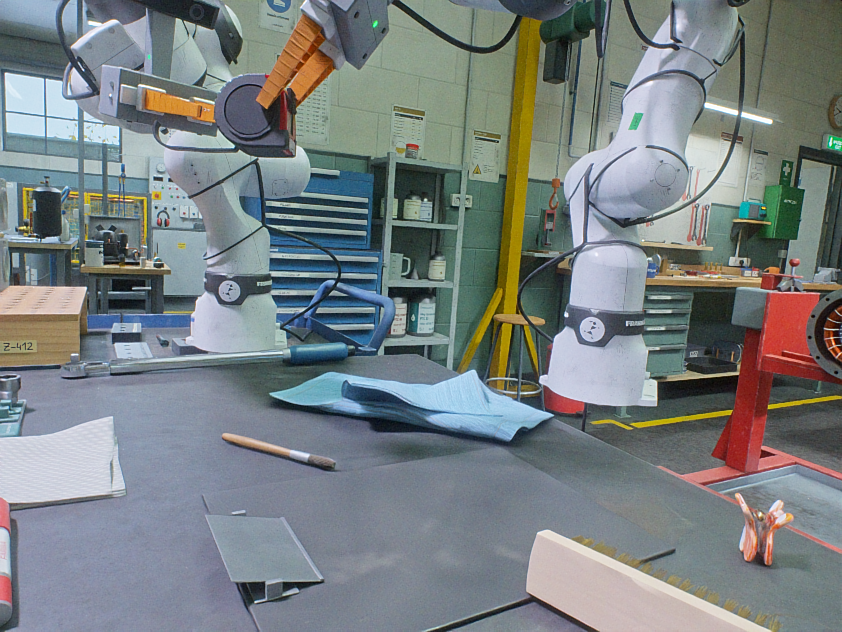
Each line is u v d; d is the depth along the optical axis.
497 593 0.384
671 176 0.761
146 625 0.336
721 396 4.428
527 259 3.910
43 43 6.377
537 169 3.966
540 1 0.549
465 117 3.642
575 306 0.891
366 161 3.383
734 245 5.094
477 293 3.896
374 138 3.384
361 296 1.343
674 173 0.762
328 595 0.369
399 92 3.411
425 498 0.514
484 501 0.516
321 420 0.712
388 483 0.539
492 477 0.569
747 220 4.872
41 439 0.561
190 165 0.956
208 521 0.418
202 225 7.086
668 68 0.824
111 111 0.650
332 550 0.421
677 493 0.571
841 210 5.879
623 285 0.854
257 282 1.041
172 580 0.379
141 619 0.341
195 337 1.066
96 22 5.298
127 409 0.701
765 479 2.434
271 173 1.028
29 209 5.855
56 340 0.959
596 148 4.151
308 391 0.814
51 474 0.506
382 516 0.476
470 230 3.791
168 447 0.596
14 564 0.383
